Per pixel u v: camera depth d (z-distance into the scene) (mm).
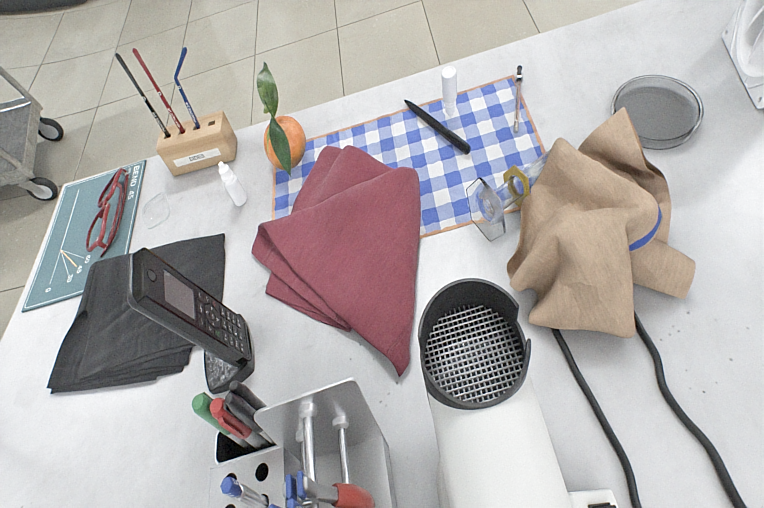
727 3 589
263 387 462
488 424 265
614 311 384
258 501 313
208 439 446
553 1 1908
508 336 318
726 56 548
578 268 385
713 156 485
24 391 521
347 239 507
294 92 1971
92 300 551
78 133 2159
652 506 346
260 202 592
